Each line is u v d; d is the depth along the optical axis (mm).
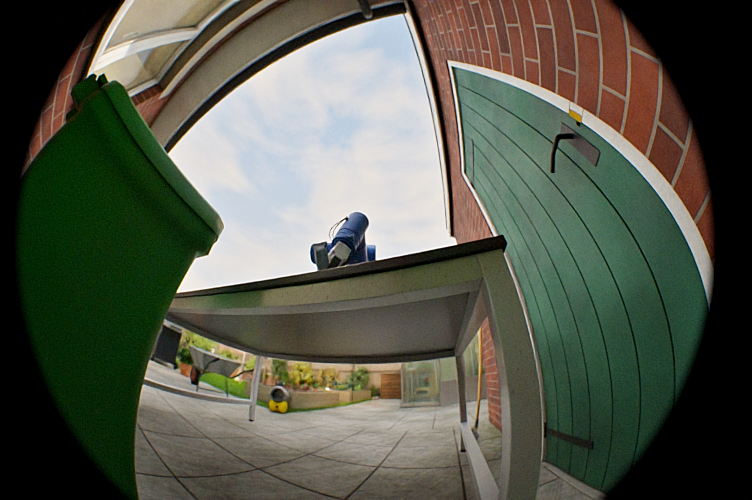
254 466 514
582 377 314
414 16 894
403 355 1303
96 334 105
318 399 2921
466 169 1469
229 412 1345
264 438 955
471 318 458
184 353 2540
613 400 141
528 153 565
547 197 525
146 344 196
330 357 1479
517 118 545
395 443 1131
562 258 491
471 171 1356
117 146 148
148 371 1376
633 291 175
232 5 490
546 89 301
